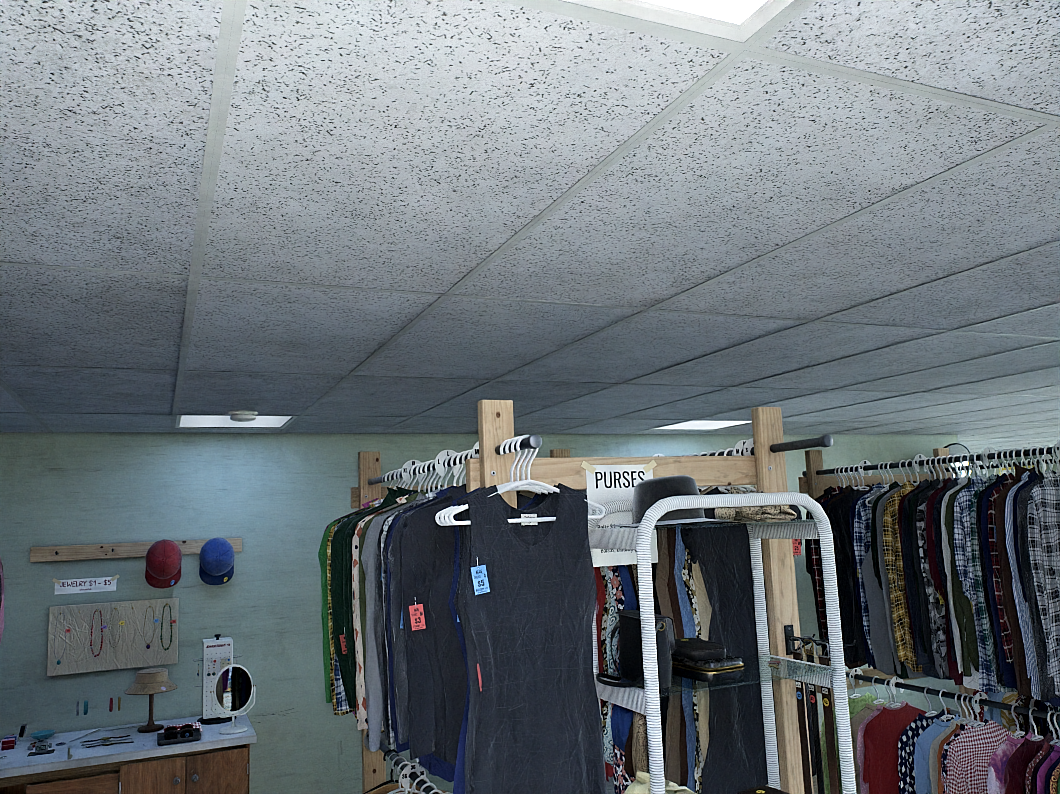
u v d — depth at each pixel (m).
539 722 1.939
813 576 4.139
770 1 0.981
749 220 1.716
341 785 4.981
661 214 1.660
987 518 3.338
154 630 4.691
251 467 5.041
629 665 2.134
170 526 4.817
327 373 3.224
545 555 2.009
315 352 2.828
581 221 1.683
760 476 2.552
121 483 4.748
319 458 5.209
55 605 4.534
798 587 6.532
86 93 1.118
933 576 3.542
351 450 5.296
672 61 1.101
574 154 1.371
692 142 1.344
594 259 1.934
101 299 2.090
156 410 3.992
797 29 1.041
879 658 3.817
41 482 4.592
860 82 1.170
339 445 5.270
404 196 1.514
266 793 4.813
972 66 1.147
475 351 2.924
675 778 2.727
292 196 1.495
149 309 2.202
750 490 2.823
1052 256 2.068
